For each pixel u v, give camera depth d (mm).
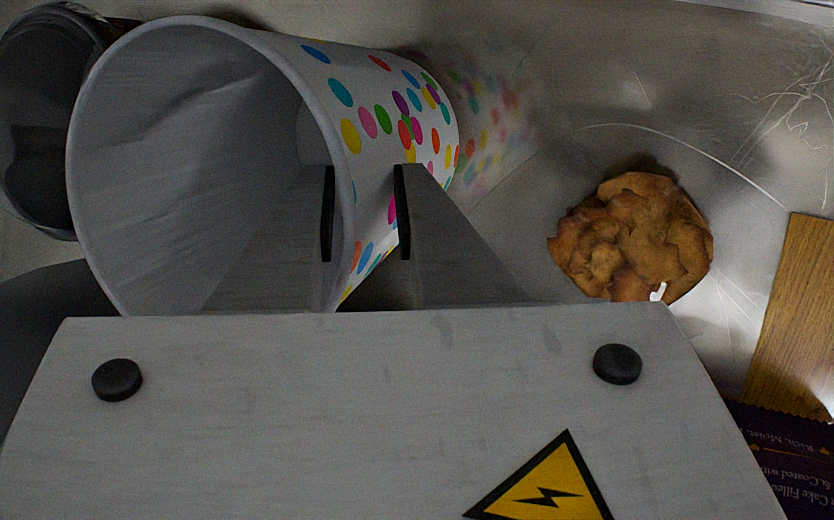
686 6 202
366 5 241
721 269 222
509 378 77
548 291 248
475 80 235
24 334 186
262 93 229
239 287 115
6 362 170
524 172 238
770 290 218
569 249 233
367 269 169
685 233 208
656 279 211
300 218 138
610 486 64
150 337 80
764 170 208
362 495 62
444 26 233
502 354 80
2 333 184
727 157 211
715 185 215
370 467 65
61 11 219
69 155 164
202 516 59
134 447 65
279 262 123
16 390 160
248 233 225
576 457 67
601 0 211
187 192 208
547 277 246
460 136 243
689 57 207
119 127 177
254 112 232
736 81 203
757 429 220
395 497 62
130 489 61
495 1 224
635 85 216
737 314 224
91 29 216
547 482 64
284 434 68
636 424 71
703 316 229
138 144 187
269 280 117
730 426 71
